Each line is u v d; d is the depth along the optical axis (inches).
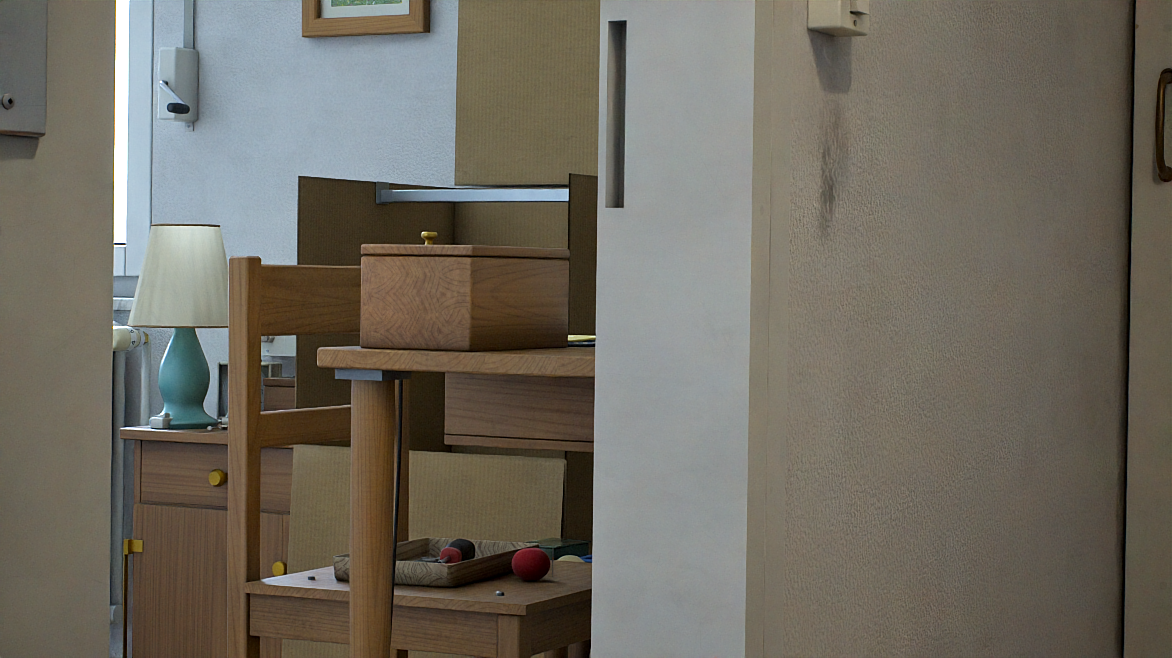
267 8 172.50
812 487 81.52
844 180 83.69
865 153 85.55
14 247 33.60
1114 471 118.97
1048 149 106.98
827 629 83.11
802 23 79.78
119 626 179.45
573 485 138.33
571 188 137.32
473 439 105.44
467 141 162.92
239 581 111.26
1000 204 100.55
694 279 75.96
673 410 76.35
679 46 76.13
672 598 76.43
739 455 75.26
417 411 159.44
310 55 170.75
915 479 91.32
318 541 145.00
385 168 167.81
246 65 173.43
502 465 139.30
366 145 168.55
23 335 33.78
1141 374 118.83
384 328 96.65
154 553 159.71
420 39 166.34
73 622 34.72
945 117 93.67
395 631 107.42
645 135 76.74
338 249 150.33
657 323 76.59
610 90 77.62
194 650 158.20
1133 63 120.70
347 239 151.25
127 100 181.15
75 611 34.75
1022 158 103.34
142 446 161.00
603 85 77.45
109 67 35.08
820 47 81.32
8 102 33.17
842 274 83.71
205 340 175.40
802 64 79.86
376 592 97.63
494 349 96.46
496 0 161.95
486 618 105.15
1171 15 117.96
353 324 119.73
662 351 76.52
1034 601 106.49
